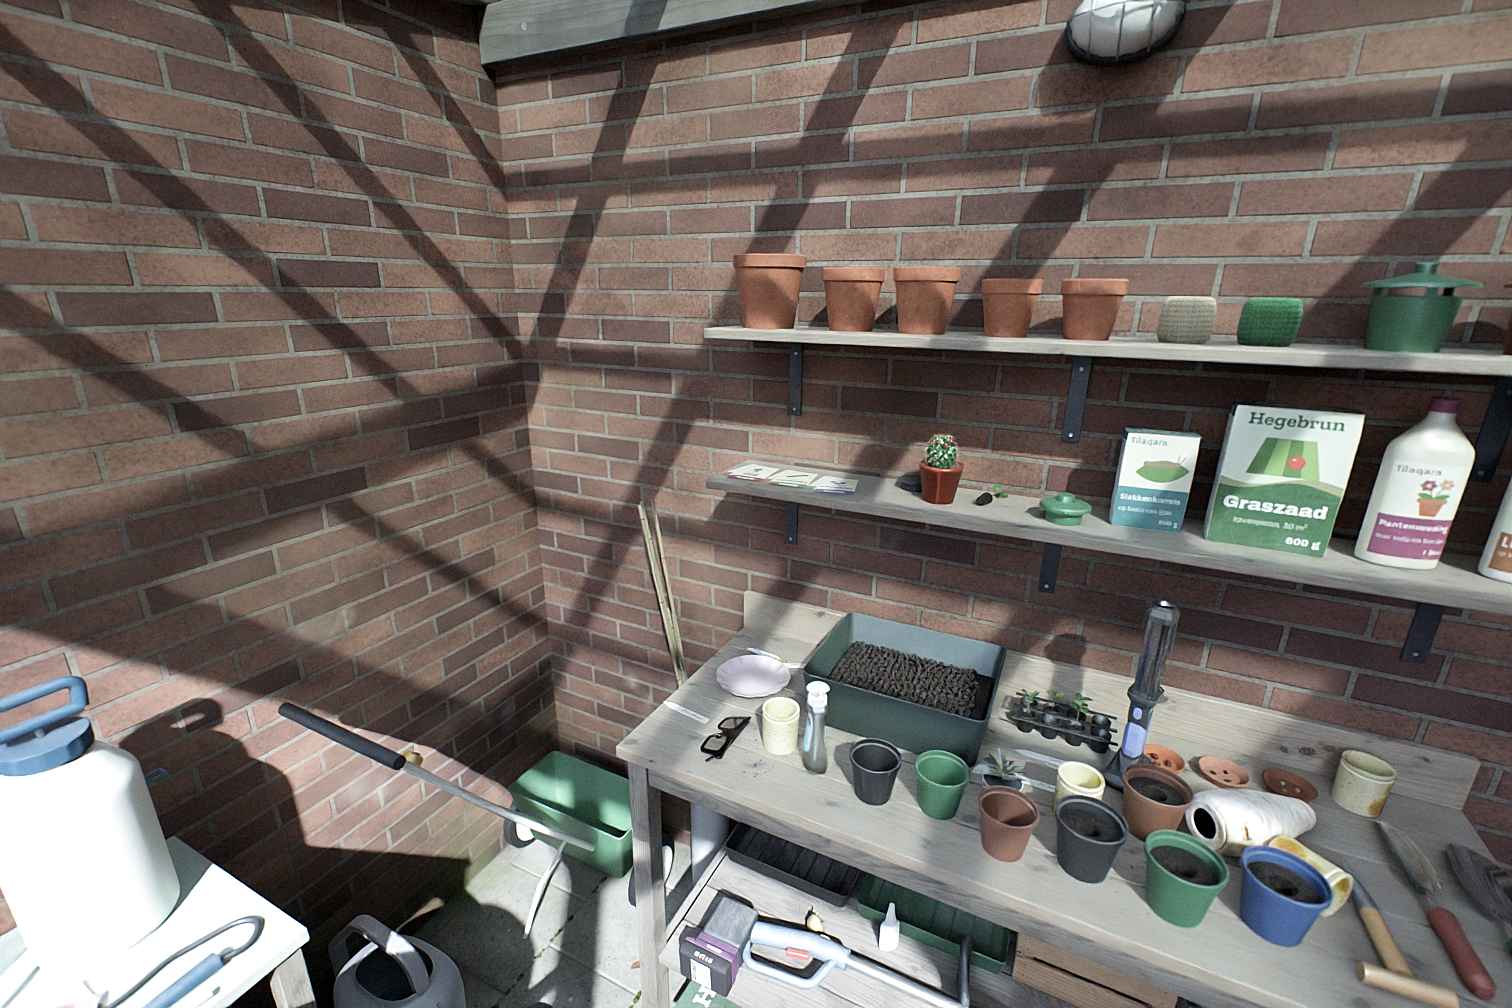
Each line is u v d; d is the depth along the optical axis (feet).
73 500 3.489
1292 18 3.238
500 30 5.095
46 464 3.377
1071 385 4.094
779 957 4.748
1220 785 3.882
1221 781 3.862
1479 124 3.056
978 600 4.758
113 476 3.620
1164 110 3.551
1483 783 3.718
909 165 4.189
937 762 3.786
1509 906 3.110
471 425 5.702
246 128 3.932
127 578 3.740
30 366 3.275
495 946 5.843
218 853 4.383
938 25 3.913
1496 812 3.727
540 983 5.537
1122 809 3.721
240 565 4.248
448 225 5.223
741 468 5.000
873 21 4.061
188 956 3.362
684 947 4.555
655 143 4.928
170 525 3.884
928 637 4.884
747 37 4.423
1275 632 3.976
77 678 3.242
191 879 3.797
